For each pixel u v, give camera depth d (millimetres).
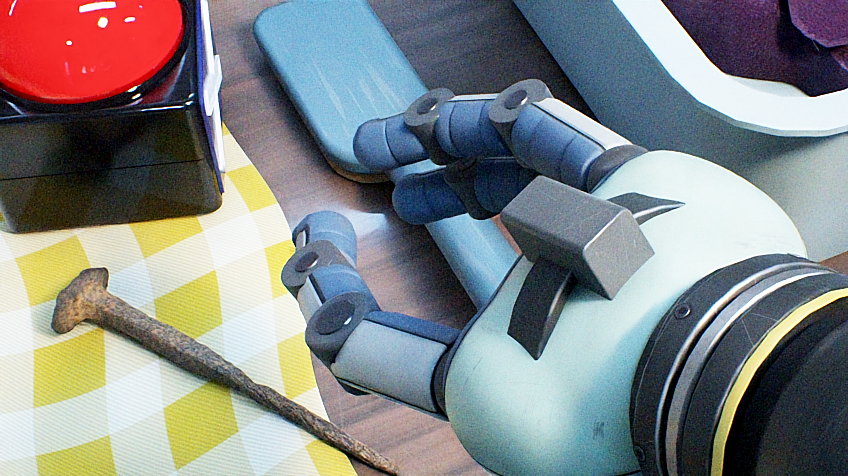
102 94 575
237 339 594
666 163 334
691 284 297
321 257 407
